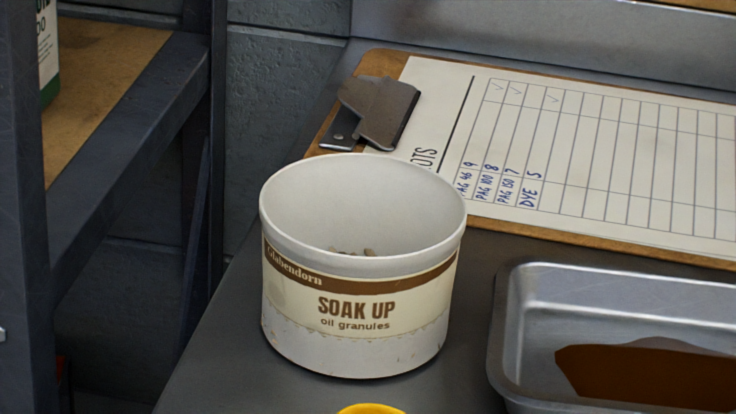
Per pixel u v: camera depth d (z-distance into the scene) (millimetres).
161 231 1231
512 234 836
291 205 745
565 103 985
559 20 1029
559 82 1014
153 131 970
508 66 1041
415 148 913
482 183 879
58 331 1310
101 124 969
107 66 1044
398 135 918
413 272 676
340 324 686
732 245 832
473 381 710
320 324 689
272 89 1142
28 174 743
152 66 1053
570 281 760
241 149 1175
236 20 1118
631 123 964
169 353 1297
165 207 1218
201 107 1145
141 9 1129
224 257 1235
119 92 1008
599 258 819
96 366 1322
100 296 1280
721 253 824
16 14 693
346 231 771
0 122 713
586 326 751
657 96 1005
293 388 696
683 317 757
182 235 1211
